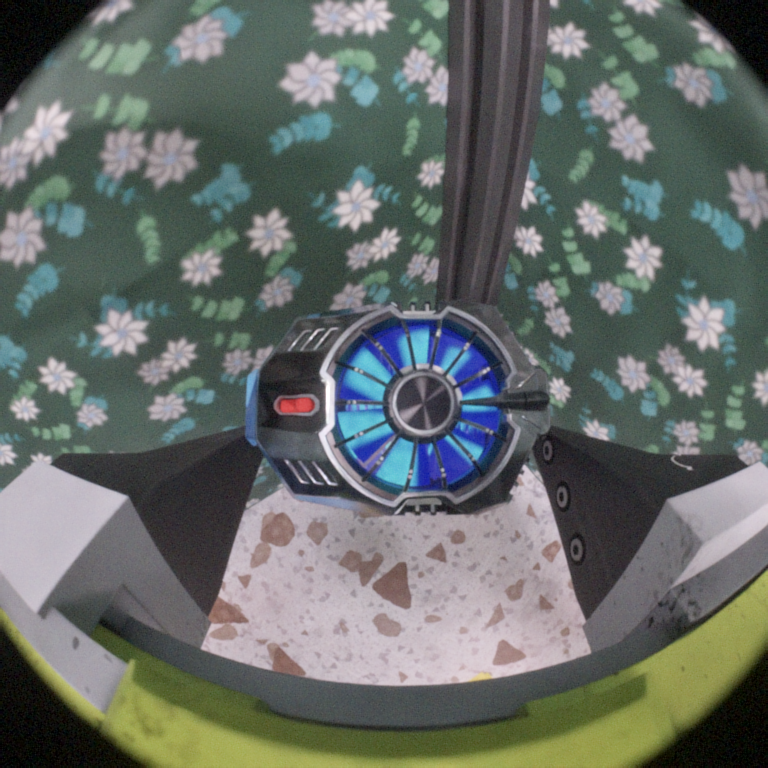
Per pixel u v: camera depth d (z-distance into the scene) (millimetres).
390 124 103
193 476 56
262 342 148
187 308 109
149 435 135
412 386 74
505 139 103
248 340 141
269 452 74
